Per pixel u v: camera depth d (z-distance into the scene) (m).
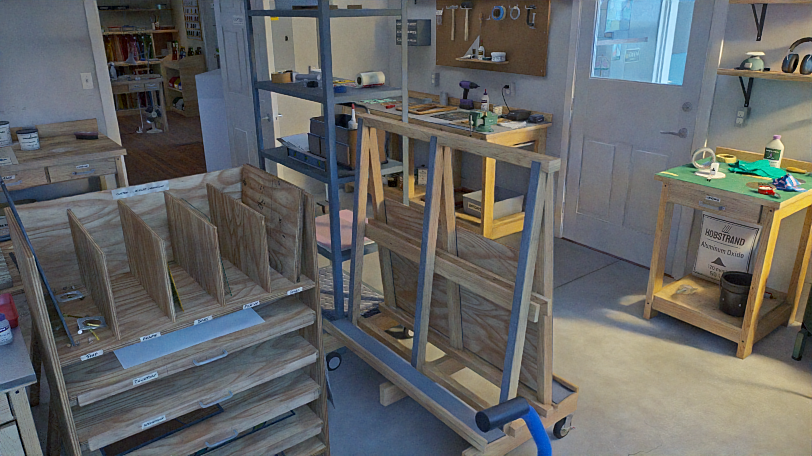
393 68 5.867
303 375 2.360
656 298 3.390
